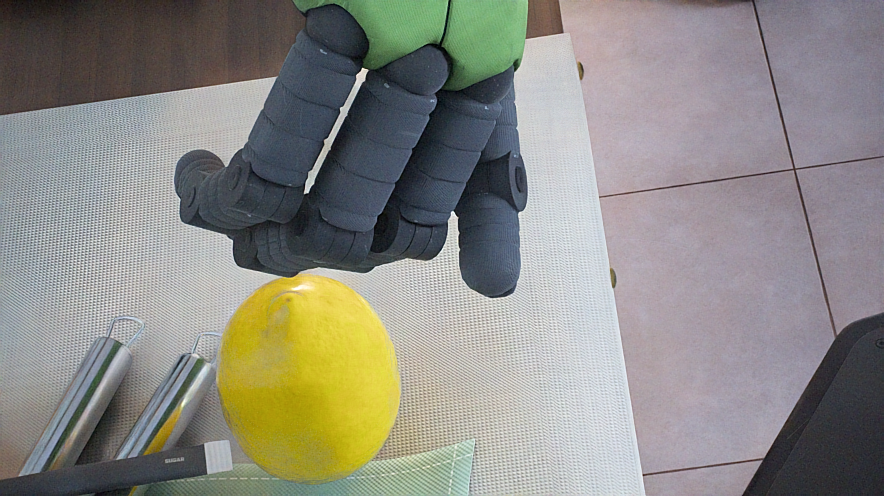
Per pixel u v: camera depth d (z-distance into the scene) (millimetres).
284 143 490
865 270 1729
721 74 1909
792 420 1331
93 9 861
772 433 1632
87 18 857
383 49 483
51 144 795
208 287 732
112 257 749
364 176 499
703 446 1633
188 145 783
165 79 825
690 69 1919
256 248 528
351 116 498
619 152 1861
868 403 1330
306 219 507
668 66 1926
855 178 1799
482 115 507
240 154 501
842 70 1890
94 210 766
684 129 1868
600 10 1991
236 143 780
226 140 782
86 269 747
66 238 759
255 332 613
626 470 658
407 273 723
